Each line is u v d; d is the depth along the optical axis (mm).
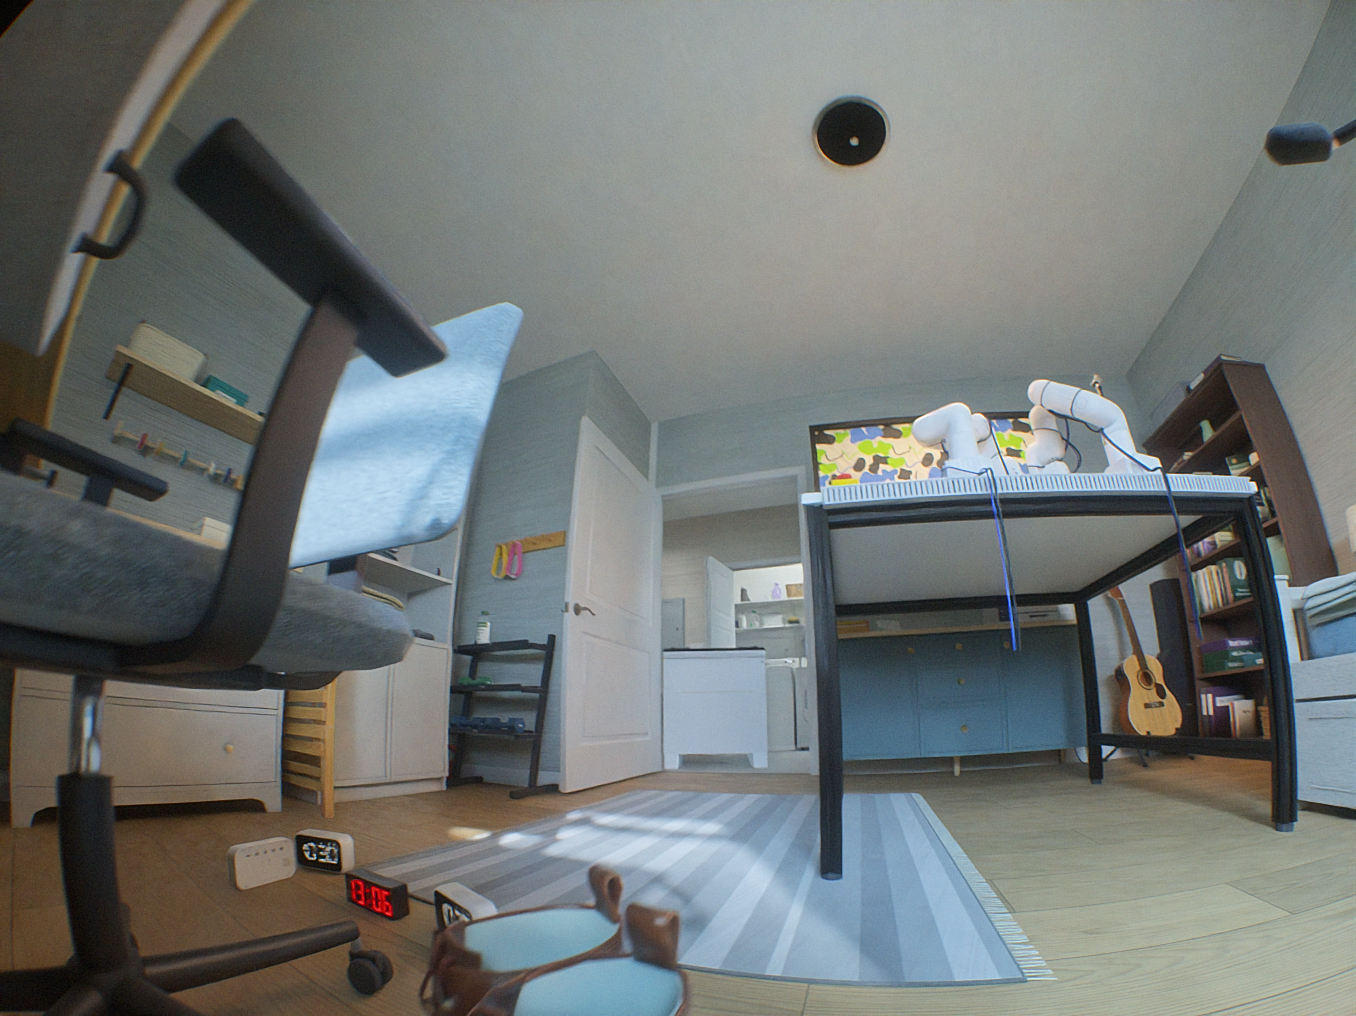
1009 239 1736
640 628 2949
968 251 1862
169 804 954
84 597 112
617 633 2652
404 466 451
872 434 2182
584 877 949
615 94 1143
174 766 856
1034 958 506
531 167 1411
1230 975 328
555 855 1102
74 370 613
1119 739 1466
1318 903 371
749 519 5192
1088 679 1720
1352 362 825
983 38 824
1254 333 1304
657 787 2393
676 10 833
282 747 1313
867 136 1269
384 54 747
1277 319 1134
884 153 1400
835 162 1425
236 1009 295
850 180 1554
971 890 783
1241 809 898
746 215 1771
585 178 1512
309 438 210
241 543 173
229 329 1166
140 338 747
